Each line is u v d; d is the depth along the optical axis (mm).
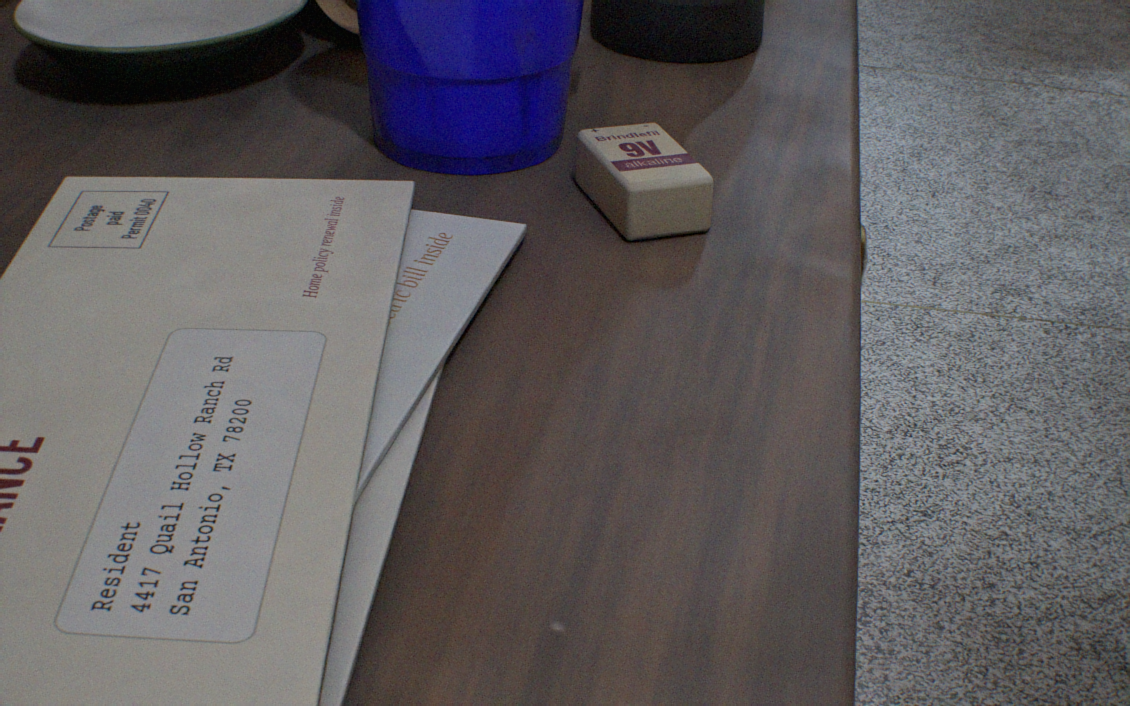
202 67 550
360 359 386
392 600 322
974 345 1997
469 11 471
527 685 302
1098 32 3139
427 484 358
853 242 471
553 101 504
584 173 489
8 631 294
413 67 485
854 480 365
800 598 326
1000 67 2911
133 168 504
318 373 380
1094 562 1609
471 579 329
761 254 461
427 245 447
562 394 393
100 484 338
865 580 1581
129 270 423
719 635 316
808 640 315
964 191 2409
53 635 294
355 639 307
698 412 387
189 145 520
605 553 338
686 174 463
